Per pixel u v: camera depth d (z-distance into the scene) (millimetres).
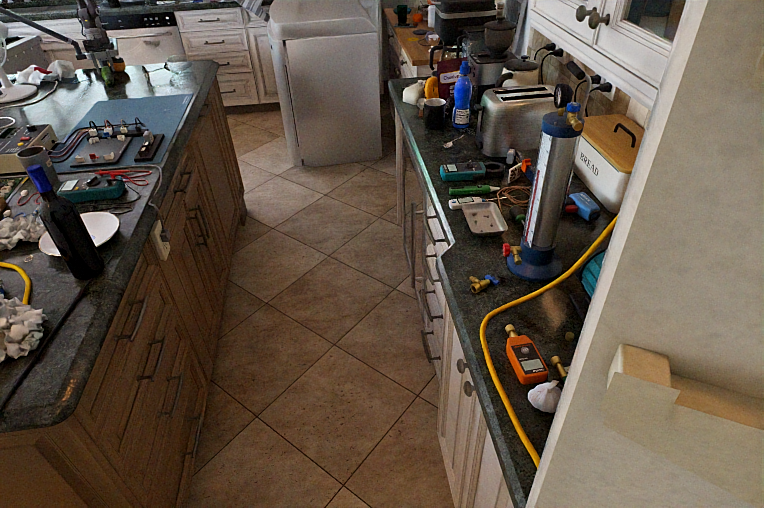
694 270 126
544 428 863
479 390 943
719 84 100
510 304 1078
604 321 148
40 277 1237
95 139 1812
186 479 1596
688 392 142
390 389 2019
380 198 3167
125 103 2143
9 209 1497
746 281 122
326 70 3097
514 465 812
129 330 1303
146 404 1364
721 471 153
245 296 2488
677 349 142
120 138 1812
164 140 1834
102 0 3923
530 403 903
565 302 1103
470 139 1757
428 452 1799
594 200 1421
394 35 3369
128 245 1338
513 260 1193
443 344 1452
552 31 1264
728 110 102
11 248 1323
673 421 142
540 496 218
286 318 2357
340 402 1979
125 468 1206
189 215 1924
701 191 114
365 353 2172
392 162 3539
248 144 3852
